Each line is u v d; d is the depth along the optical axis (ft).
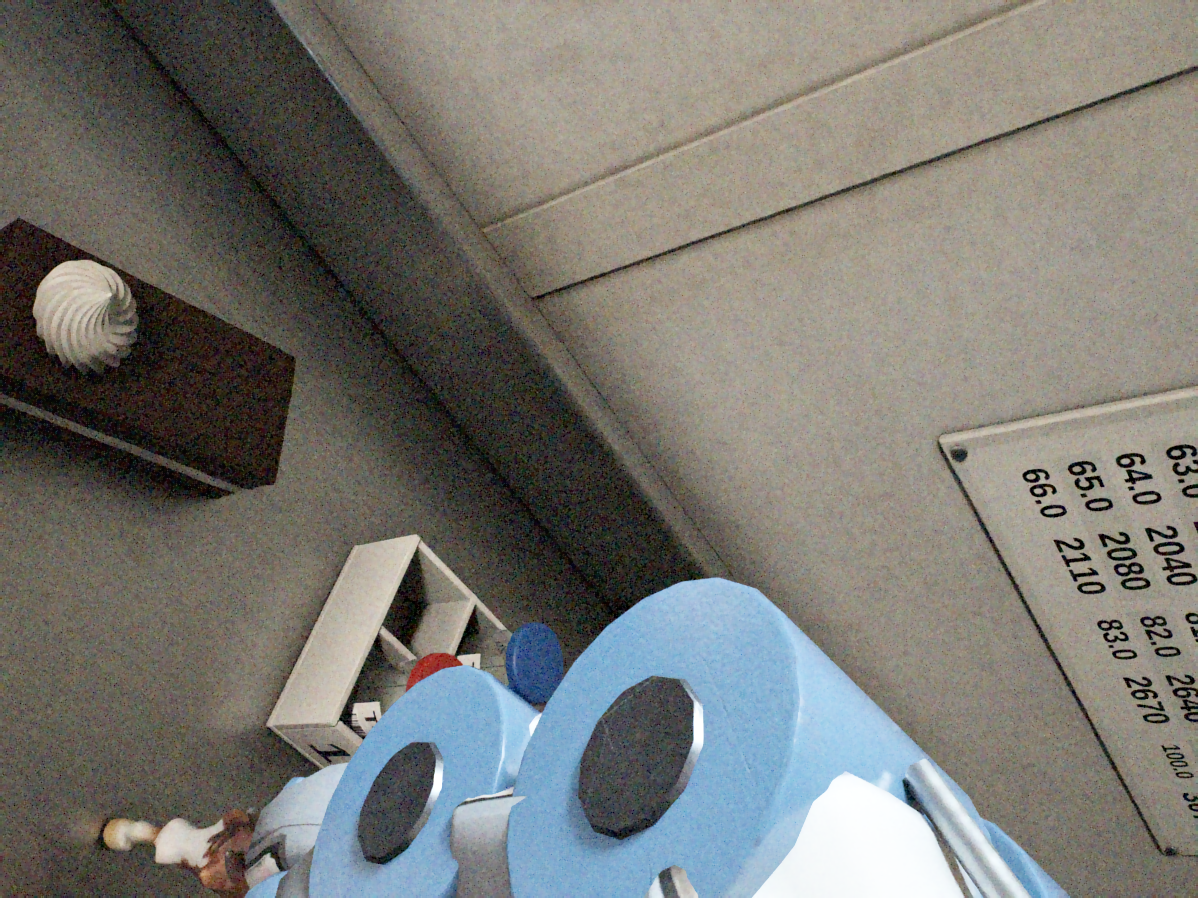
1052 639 2.041
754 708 0.217
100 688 1.467
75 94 1.558
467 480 2.023
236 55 1.598
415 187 1.664
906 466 1.889
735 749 0.214
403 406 1.932
